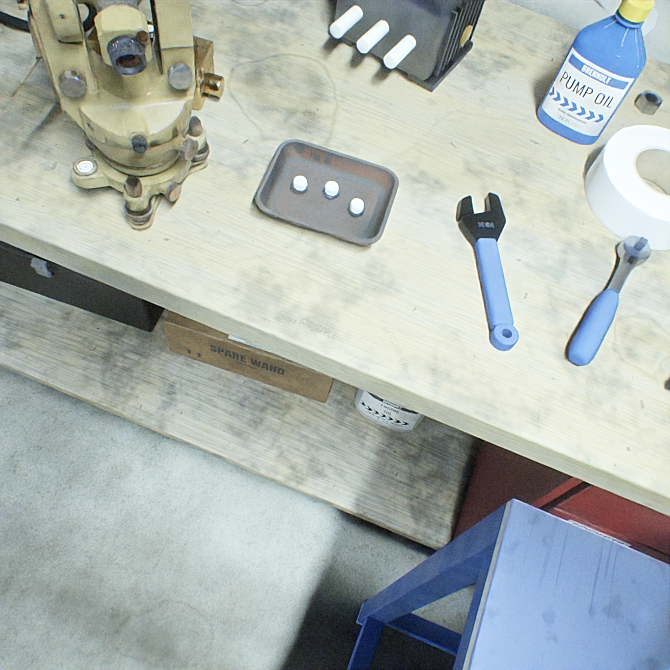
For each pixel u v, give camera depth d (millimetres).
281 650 1343
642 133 823
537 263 767
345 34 872
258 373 1380
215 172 758
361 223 741
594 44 765
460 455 1406
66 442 1474
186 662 1306
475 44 940
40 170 722
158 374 1388
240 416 1372
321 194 752
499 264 735
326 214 740
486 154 839
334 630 1375
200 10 885
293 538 1451
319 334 678
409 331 697
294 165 766
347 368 674
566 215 810
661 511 685
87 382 1356
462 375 681
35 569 1344
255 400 1394
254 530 1446
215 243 712
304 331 677
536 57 947
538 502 913
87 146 721
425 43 814
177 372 1396
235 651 1329
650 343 738
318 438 1375
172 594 1361
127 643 1306
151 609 1342
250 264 706
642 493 667
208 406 1371
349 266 724
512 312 729
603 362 716
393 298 713
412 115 852
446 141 839
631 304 760
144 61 508
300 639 1358
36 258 1283
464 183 809
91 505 1419
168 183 685
